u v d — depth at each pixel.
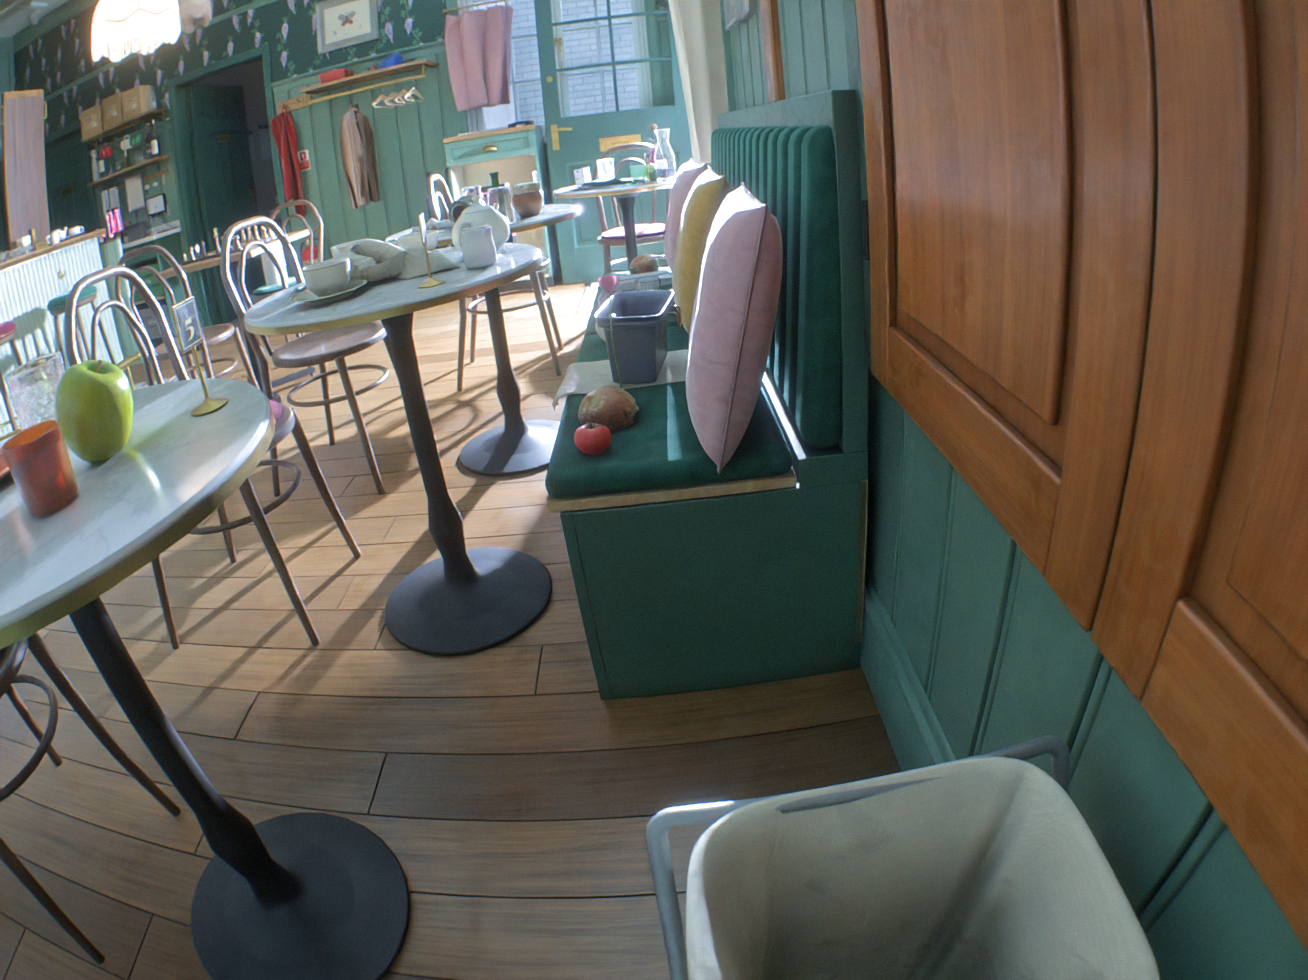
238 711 1.137
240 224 1.875
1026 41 0.445
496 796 1.000
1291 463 0.253
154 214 4.401
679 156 4.387
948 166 0.635
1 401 2.363
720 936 0.377
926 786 0.457
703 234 1.535
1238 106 0.251
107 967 0.509
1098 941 0.314
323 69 4.222
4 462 0.500
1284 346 0.253
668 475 1.069
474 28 4.154
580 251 4.572
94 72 3.873
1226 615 0.310
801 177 0.987
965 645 0.780
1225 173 0.273
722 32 2.232
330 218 4.659
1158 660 0.359
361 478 2.147
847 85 1.018
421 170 4.619
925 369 0.766
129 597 1.480
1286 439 0.256
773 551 1.128
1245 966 0.237
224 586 1.561
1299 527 0.246
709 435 1.025
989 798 0.454
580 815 0.967
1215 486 0.319
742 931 0.438
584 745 1.111
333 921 0.703
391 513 1.919
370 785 1.002
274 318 1.030
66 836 0.718
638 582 1.128
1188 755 0.316
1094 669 0.495
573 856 0.891
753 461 1.075
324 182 4.559
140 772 0.805
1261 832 0.237
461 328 2.790
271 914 0.672
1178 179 0.311
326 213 4.642
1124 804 0.424
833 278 0.979
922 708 0.925
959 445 0.687
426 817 0.949
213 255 2.570
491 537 1.777
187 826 0.838
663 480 1.070
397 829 0.919
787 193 1.135
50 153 4.130
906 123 0.725
